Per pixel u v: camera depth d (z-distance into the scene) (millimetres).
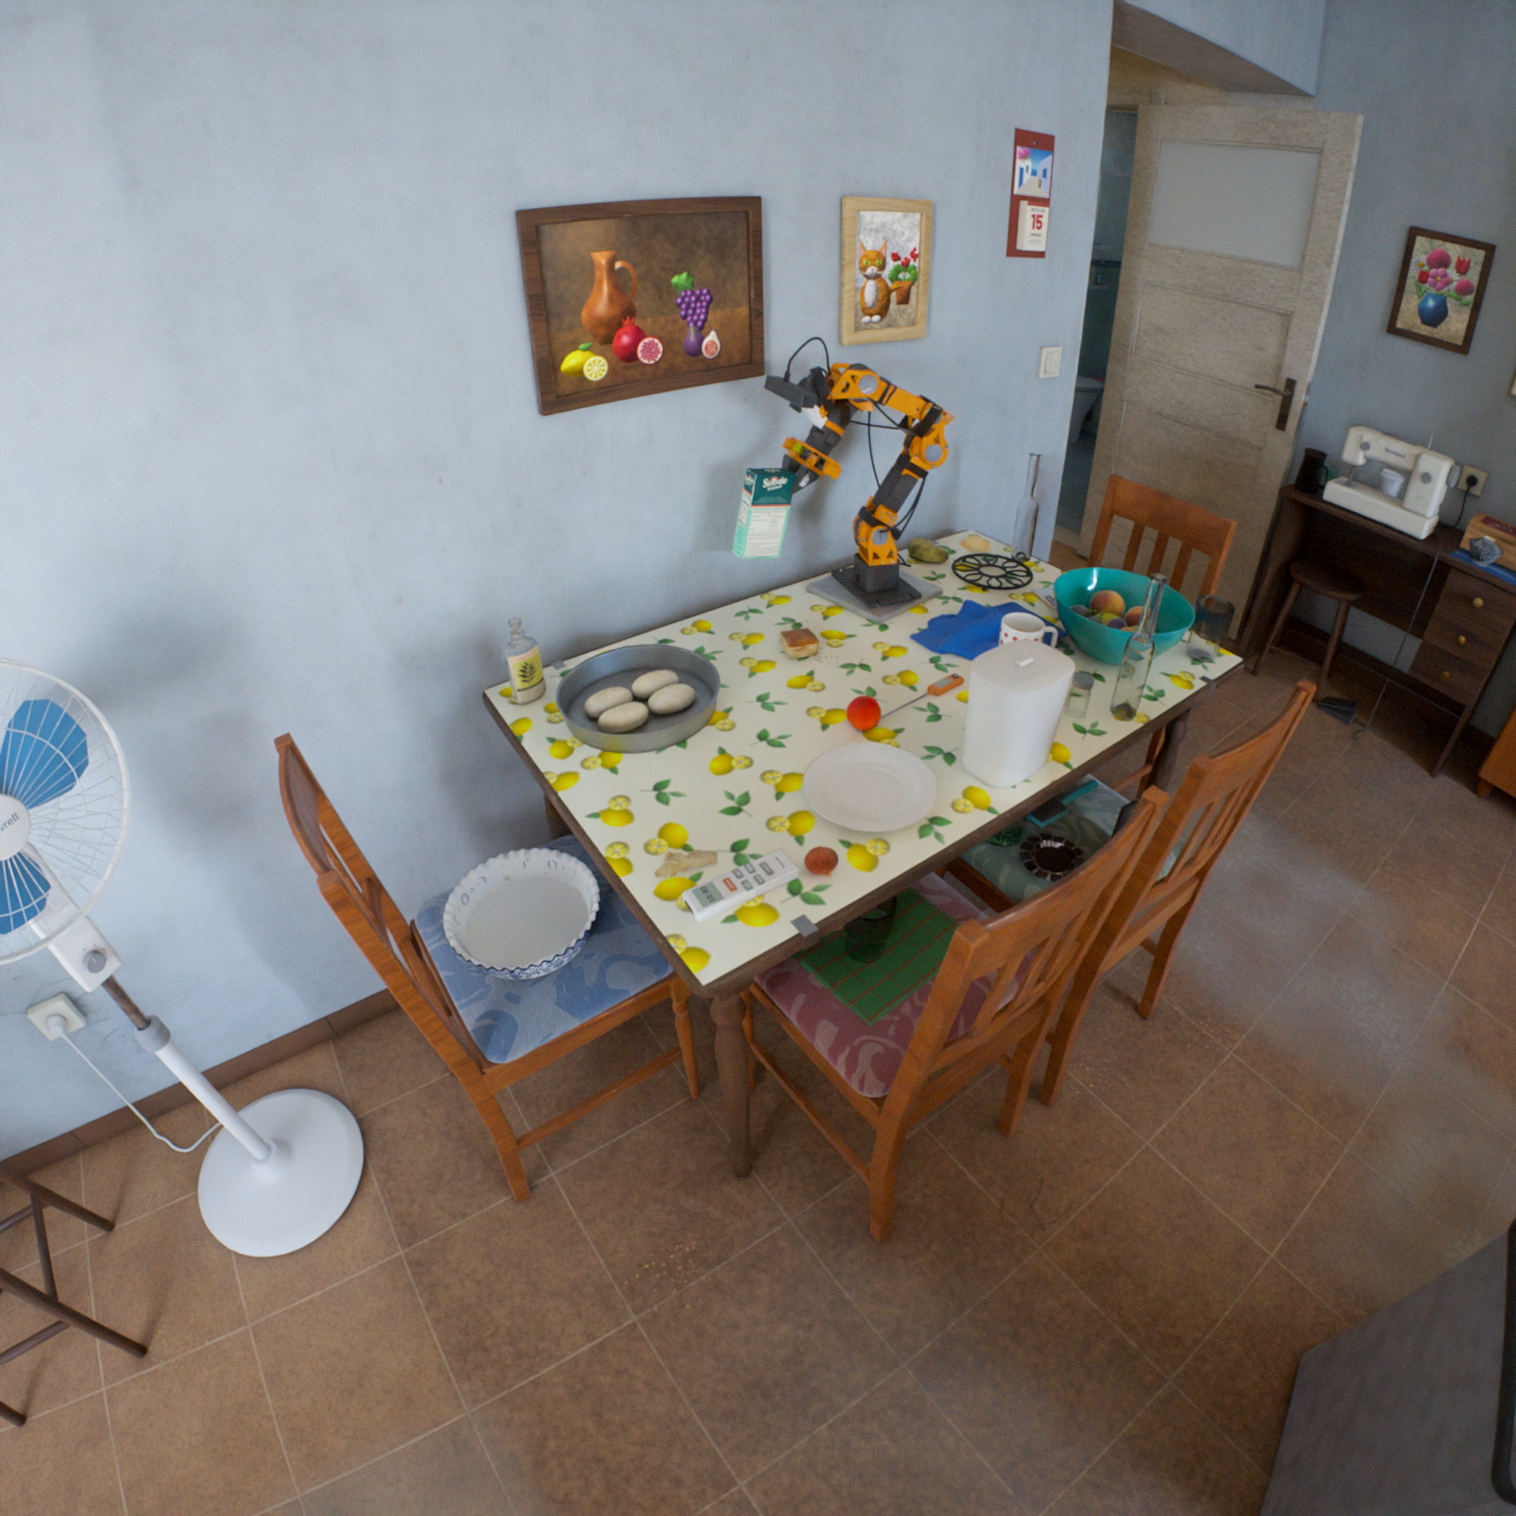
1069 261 1776
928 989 1210
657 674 1384
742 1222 1361
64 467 876
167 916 1291
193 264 854
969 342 1735
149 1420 971
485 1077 1147
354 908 864
